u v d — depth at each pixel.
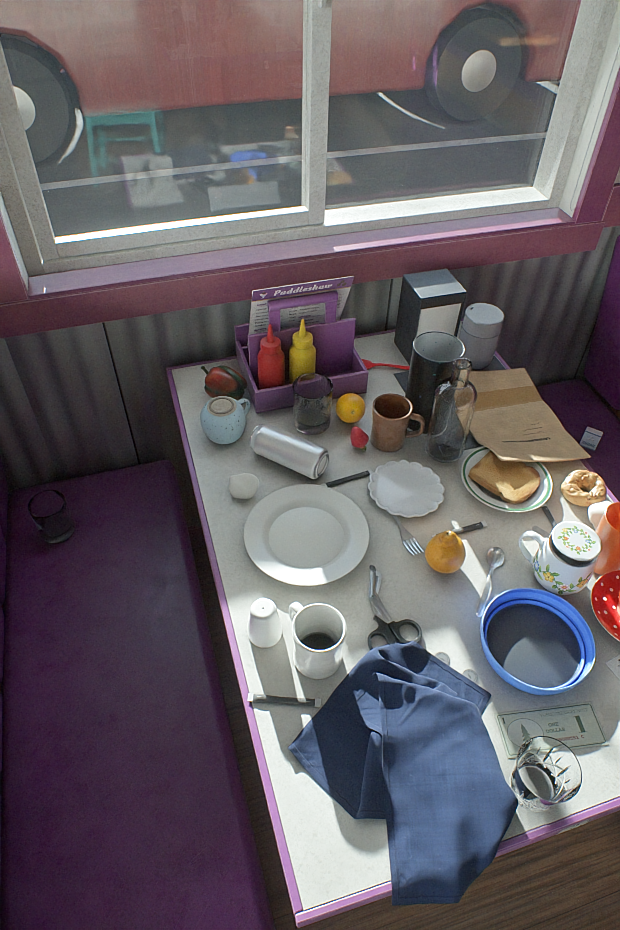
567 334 1.852
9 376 1.423
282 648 1.018
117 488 1.628
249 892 1.026
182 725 1.215
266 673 0.988
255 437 1.270
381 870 0.804
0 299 1.280
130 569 1.459
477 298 1.664
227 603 1.075
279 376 1.365
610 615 1.052
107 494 1.613
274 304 1.301
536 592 1.064
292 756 0.902
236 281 1.405
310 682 0.979
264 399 1.376
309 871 0.803
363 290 1.544
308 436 1.353
